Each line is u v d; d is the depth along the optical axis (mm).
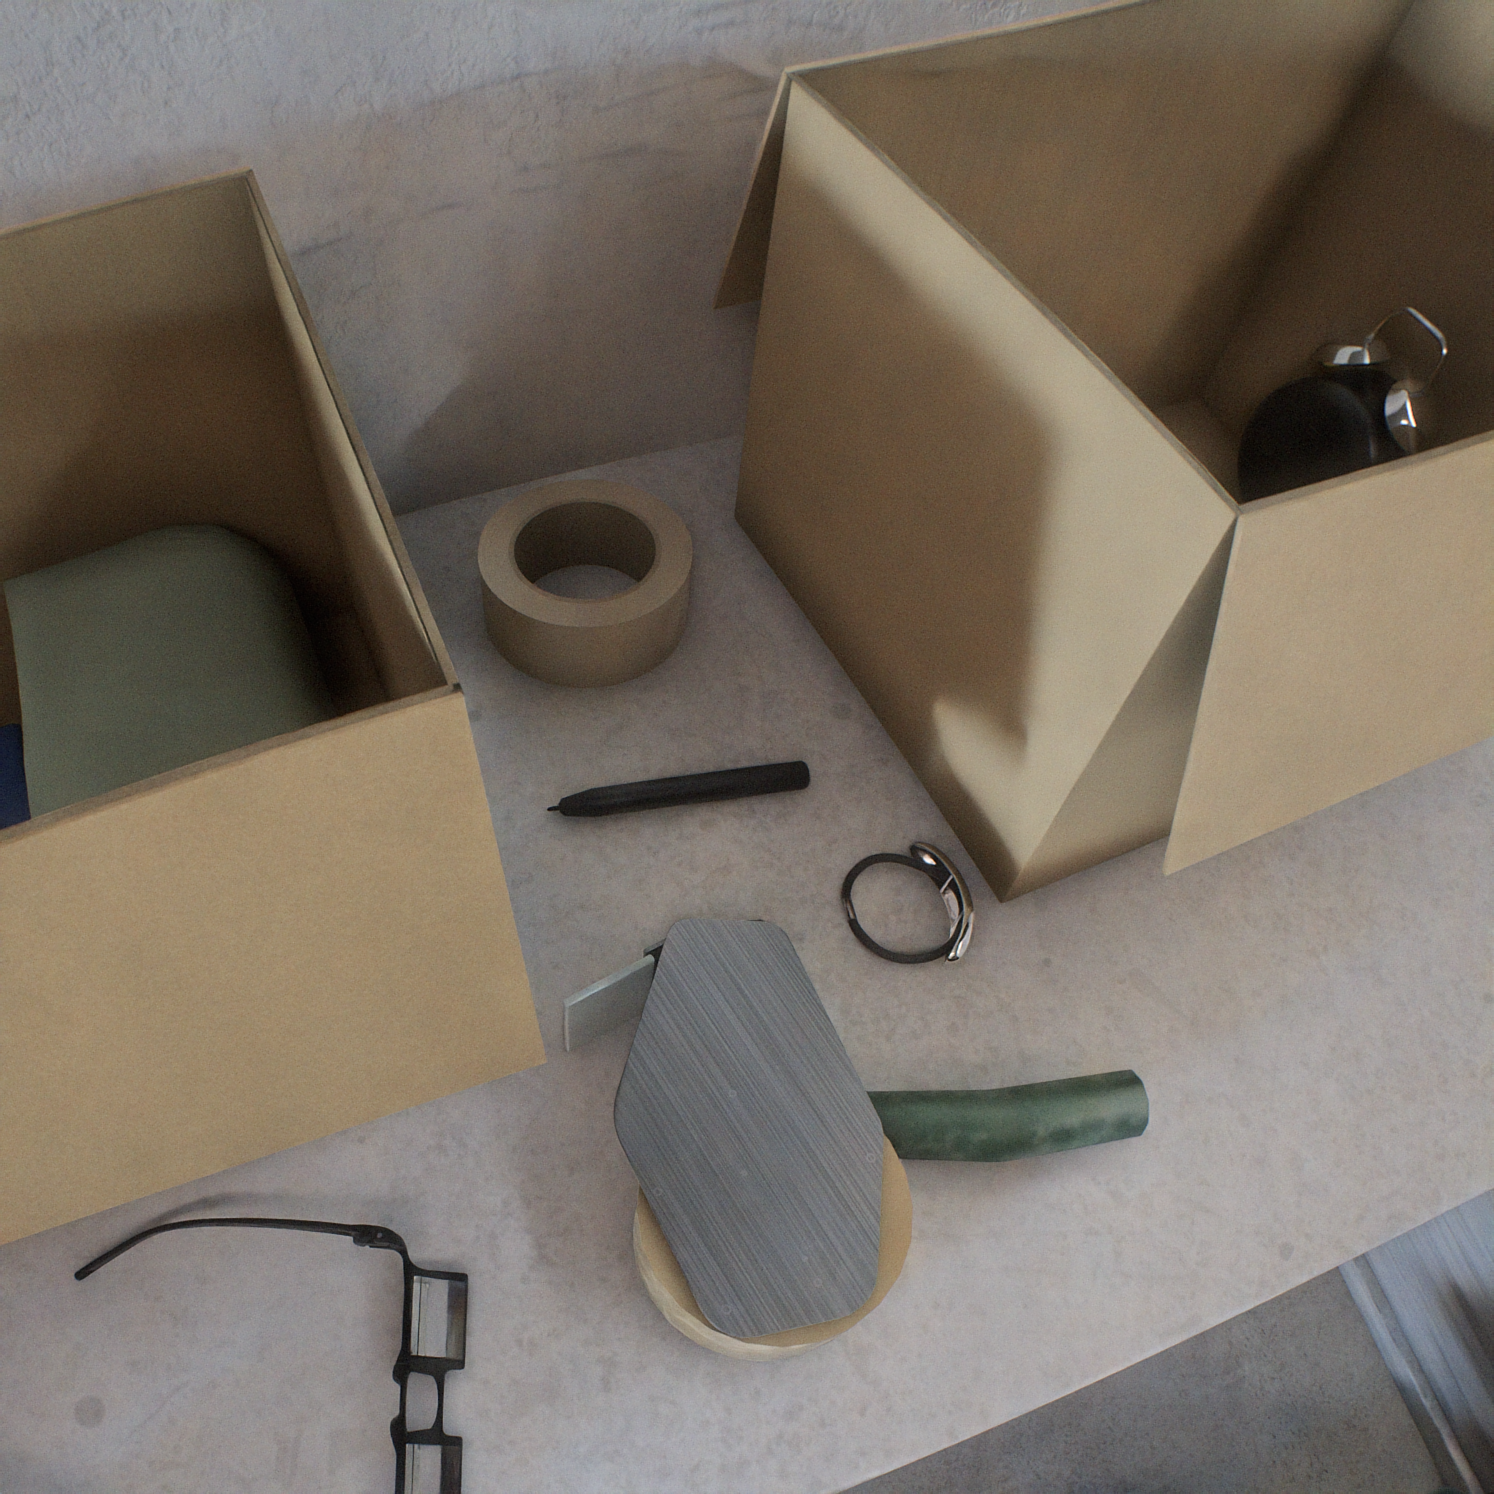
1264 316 630
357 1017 360
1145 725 435
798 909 559
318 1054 366
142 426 475
